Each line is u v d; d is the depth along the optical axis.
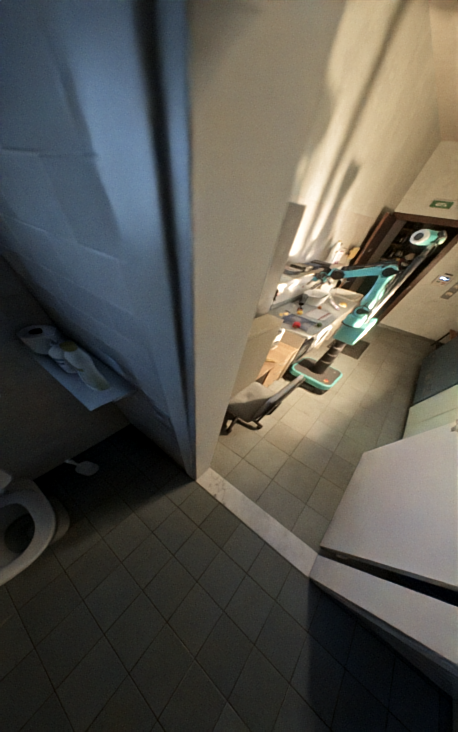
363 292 5.711
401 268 6.153
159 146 0.131
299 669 0.948
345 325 1.691
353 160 1.561
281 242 0.444
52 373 0.679
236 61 0.112
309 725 0.846
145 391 0.640
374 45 1.035
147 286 0.234
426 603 0.655
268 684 0.908
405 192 2.997
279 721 0.845
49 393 1.042
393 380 2.877
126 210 0.177
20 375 0.884
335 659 0.983
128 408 1.200
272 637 1.010
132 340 0.412
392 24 1.028
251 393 1.762
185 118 0.115
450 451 1.060
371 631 1.064
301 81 0.144
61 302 0.552
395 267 1.306
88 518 1.277
